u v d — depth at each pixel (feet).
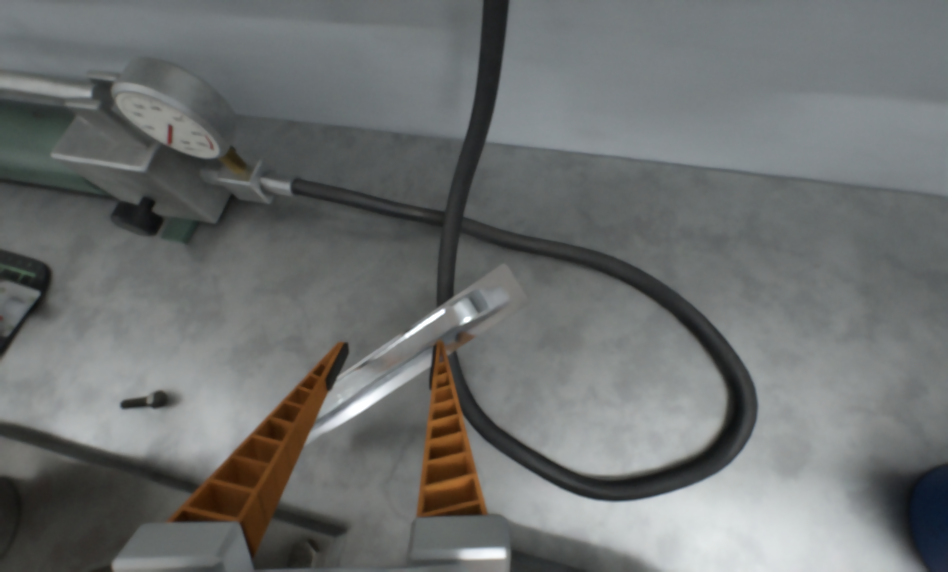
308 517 0.934
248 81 1.276
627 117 1.074
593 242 1.109
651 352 0.990
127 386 1.091
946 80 0.812
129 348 1.131
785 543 0.830
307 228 1.216
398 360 0.638
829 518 0.838
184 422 1.041
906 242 1.026
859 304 0.983
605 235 1.113
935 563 0.771
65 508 0.923
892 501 0.837
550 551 0.864
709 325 0.959
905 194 1.071
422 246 1.156
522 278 1.092
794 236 1.060
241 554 0.357
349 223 1.207
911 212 1.052
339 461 0.971
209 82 1.323
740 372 0.915
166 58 1.264
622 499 0.854
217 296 1.163
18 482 0.954
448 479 0.411
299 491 0.955
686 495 0.877
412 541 0.342
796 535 0.833
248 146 1.354
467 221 1.117
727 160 1.133
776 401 0.925
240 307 1.143
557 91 1.048
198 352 1.107
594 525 0.873
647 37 0.868
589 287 1.065
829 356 0.948
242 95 1.346
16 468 0.967
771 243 1.059
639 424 0.936
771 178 1.126
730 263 1.051
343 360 0.652
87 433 1.056
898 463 0.860
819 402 0.916
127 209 1.075
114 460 1.013
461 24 0.936
